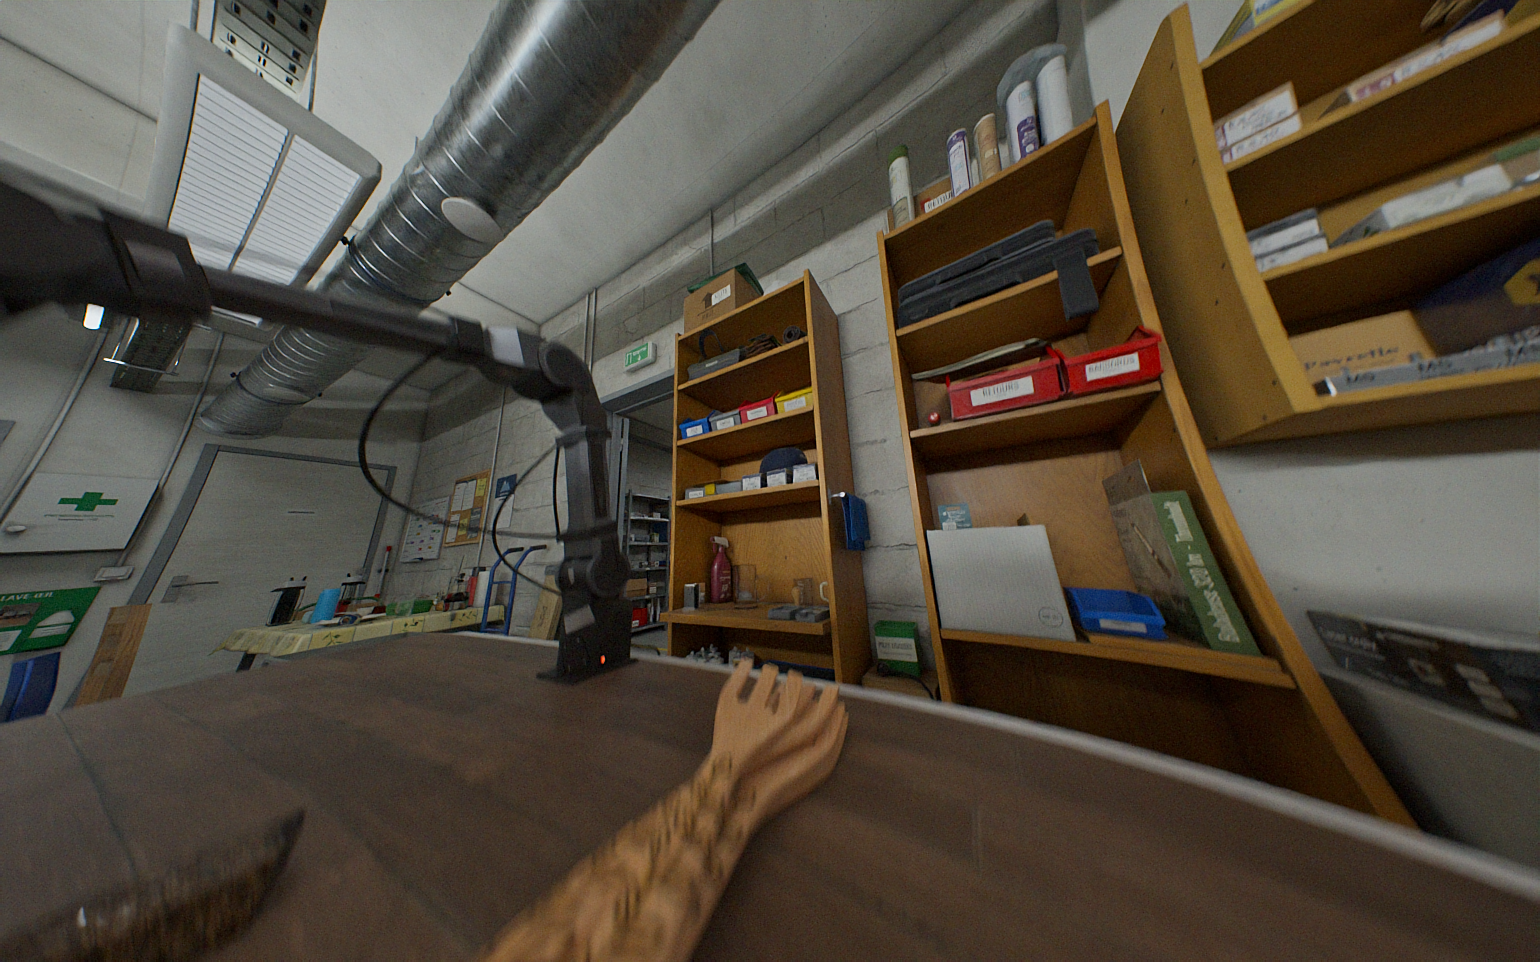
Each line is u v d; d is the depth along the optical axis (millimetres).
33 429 2803
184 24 1642
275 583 3264
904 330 1043
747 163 1905
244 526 3202
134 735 453
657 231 2254
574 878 131
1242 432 690
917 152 1485
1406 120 682
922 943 144
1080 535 991
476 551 2943
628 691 389
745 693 366
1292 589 720
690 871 123
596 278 2605
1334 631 668
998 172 1020
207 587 3069
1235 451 775
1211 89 783
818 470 1106
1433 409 633
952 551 879
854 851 178
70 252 260
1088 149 948
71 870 252
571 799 224
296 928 179
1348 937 170
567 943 113
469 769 270
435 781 261
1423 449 699
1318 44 760
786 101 1684
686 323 1624
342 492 3585
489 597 2328
